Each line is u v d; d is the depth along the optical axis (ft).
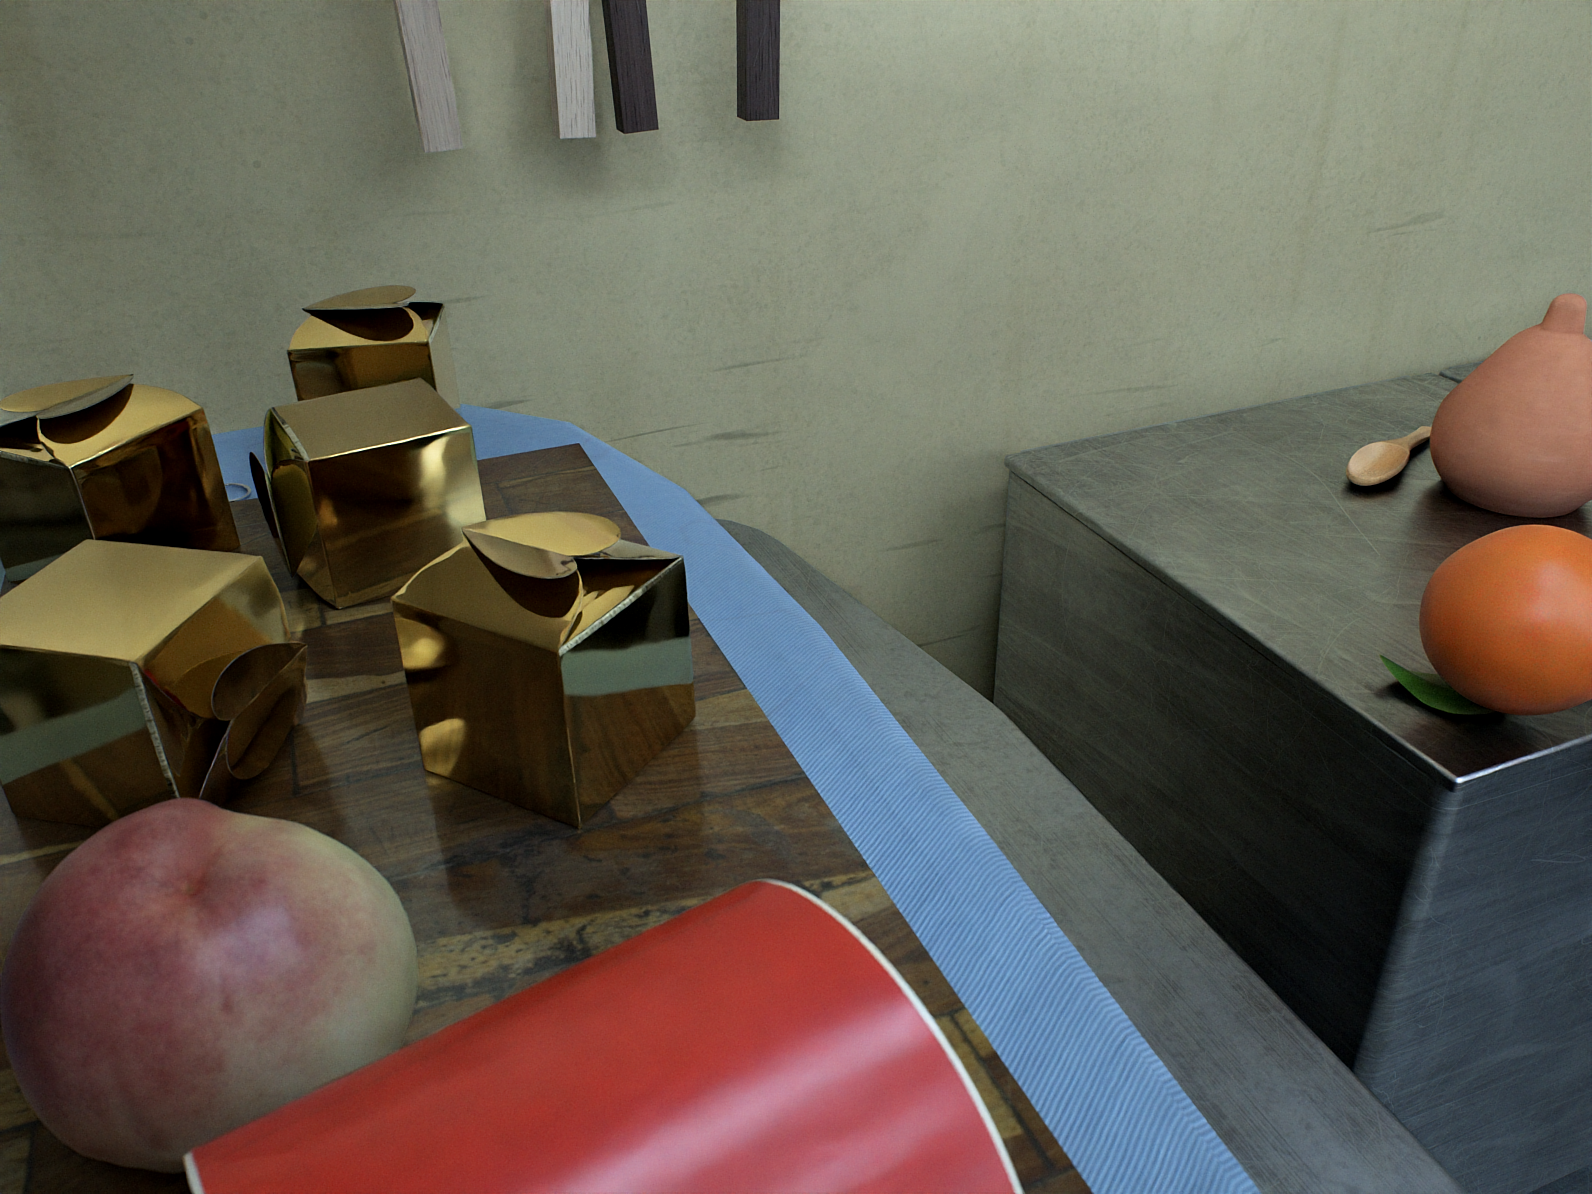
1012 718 3.558
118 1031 0.830
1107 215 3.327
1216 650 2.653
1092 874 2.041
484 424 2.243
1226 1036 1.759
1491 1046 2.644
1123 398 3.622
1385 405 3.508
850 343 3.214
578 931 1.171
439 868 1.248
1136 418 3.673
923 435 3.423
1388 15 3.372
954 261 3.219
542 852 1.265
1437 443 2.980
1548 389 2.778
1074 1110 1.003
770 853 1.257
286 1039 0.866
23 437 1.640
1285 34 3.280
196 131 2.469
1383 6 3.353
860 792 1.347
